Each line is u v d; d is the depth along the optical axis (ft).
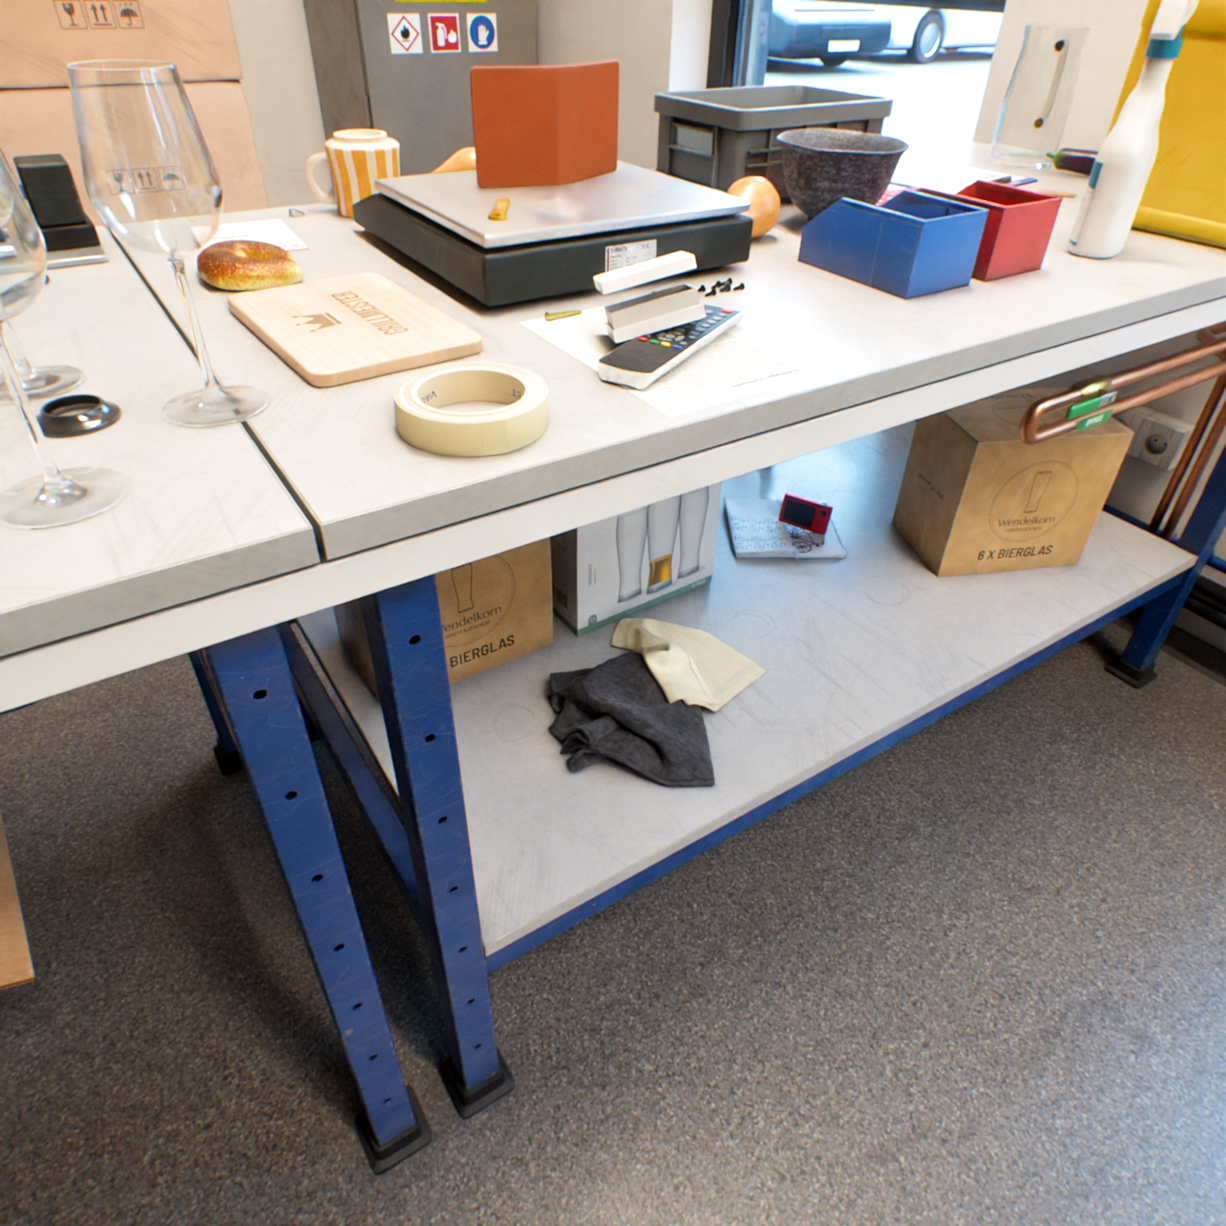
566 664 4.052
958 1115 3.420
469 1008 3.024
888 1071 3.549
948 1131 3.372
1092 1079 3.544
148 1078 3.456
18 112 6.531
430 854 2.457
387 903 4.120
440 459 1.866
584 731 3.507
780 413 2.202
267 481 1.770
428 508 1.757
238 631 1.676
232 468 1.811
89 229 2.987
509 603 3.861
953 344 2.518
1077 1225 3.129
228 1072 3.482
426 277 2.917
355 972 2.549
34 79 6.480
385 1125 3.124
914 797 4.728
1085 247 3.296
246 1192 3.147
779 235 3.486
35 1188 3.141
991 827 4.575
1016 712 5.291
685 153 3.928
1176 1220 3.149
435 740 2.226
